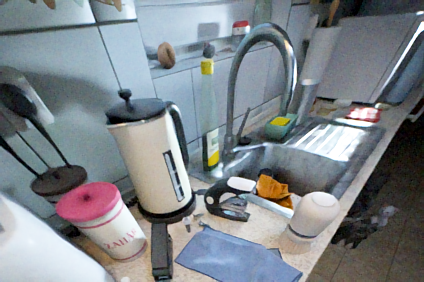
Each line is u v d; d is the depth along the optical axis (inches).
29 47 10.07
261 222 16.32
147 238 16.01
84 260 9.78
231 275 13.13
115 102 14.51
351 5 34.62
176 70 17.32
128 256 13.85
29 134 11.89
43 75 10.98
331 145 24.73
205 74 14.63
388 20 25.17
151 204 15.20
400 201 64.95
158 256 12.28
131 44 13.30
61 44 10.85
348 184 18.69
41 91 11.27
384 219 55.05
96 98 13.47
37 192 11.33
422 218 59.41
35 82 10.90
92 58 12.17
